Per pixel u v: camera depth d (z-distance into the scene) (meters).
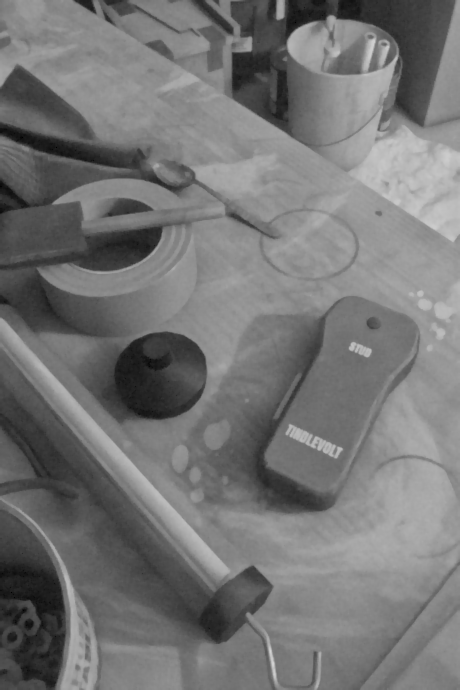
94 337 0.439
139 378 0.388
